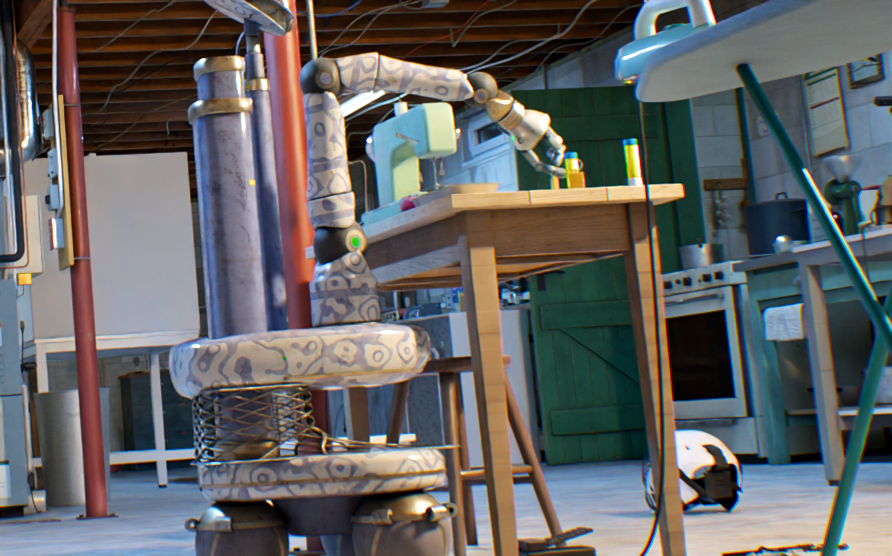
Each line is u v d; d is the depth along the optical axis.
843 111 8.937
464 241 3.874
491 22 10.732
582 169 10.508
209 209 3.874
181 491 10.427
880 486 6.063
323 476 3.660
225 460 3.722
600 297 10.419
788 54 3.093
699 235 10.626
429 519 3.618
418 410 10.707
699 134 12.591
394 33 11.044
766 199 9.619
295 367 3.764
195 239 17.691
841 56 3.149
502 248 3.883
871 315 2.814
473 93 3.958
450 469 4.386
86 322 7.895
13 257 8.655
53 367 17.237
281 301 4.049
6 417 8.486
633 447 10.308
